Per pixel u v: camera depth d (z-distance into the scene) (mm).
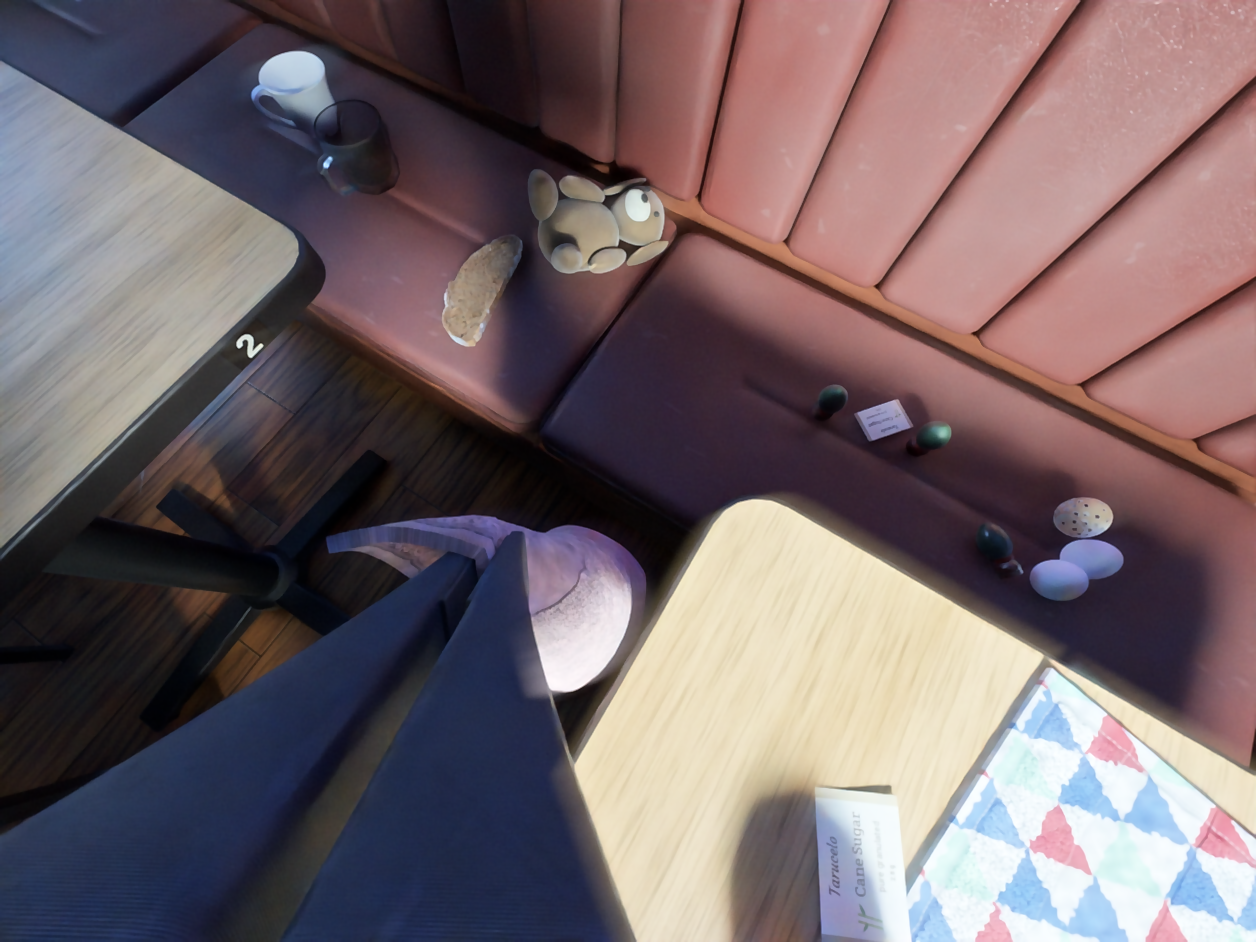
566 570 177
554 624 170
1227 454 600
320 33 931
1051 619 555
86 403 323
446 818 56
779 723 267
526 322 673
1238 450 590
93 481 314
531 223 732
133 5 879
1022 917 237
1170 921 237
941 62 464
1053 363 628
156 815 56
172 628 974
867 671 276
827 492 600
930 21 447
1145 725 269
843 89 527
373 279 694
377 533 116
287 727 68
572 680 252
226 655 959
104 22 871
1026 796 253
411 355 664
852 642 281
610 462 611
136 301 349
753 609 286
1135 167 450
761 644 280
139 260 361
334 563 1019
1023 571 575
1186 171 435
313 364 1169
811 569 294
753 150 620
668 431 623
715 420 630
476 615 94
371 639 87
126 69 825
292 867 58
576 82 677
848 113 541
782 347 667
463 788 59
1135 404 612
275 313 362
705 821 252
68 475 307
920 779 259
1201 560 578
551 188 599
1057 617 556
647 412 631
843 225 633
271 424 1118
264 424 1118
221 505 1056
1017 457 618
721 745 263
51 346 337
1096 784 256
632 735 264
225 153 767
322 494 1066
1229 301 495
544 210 622
